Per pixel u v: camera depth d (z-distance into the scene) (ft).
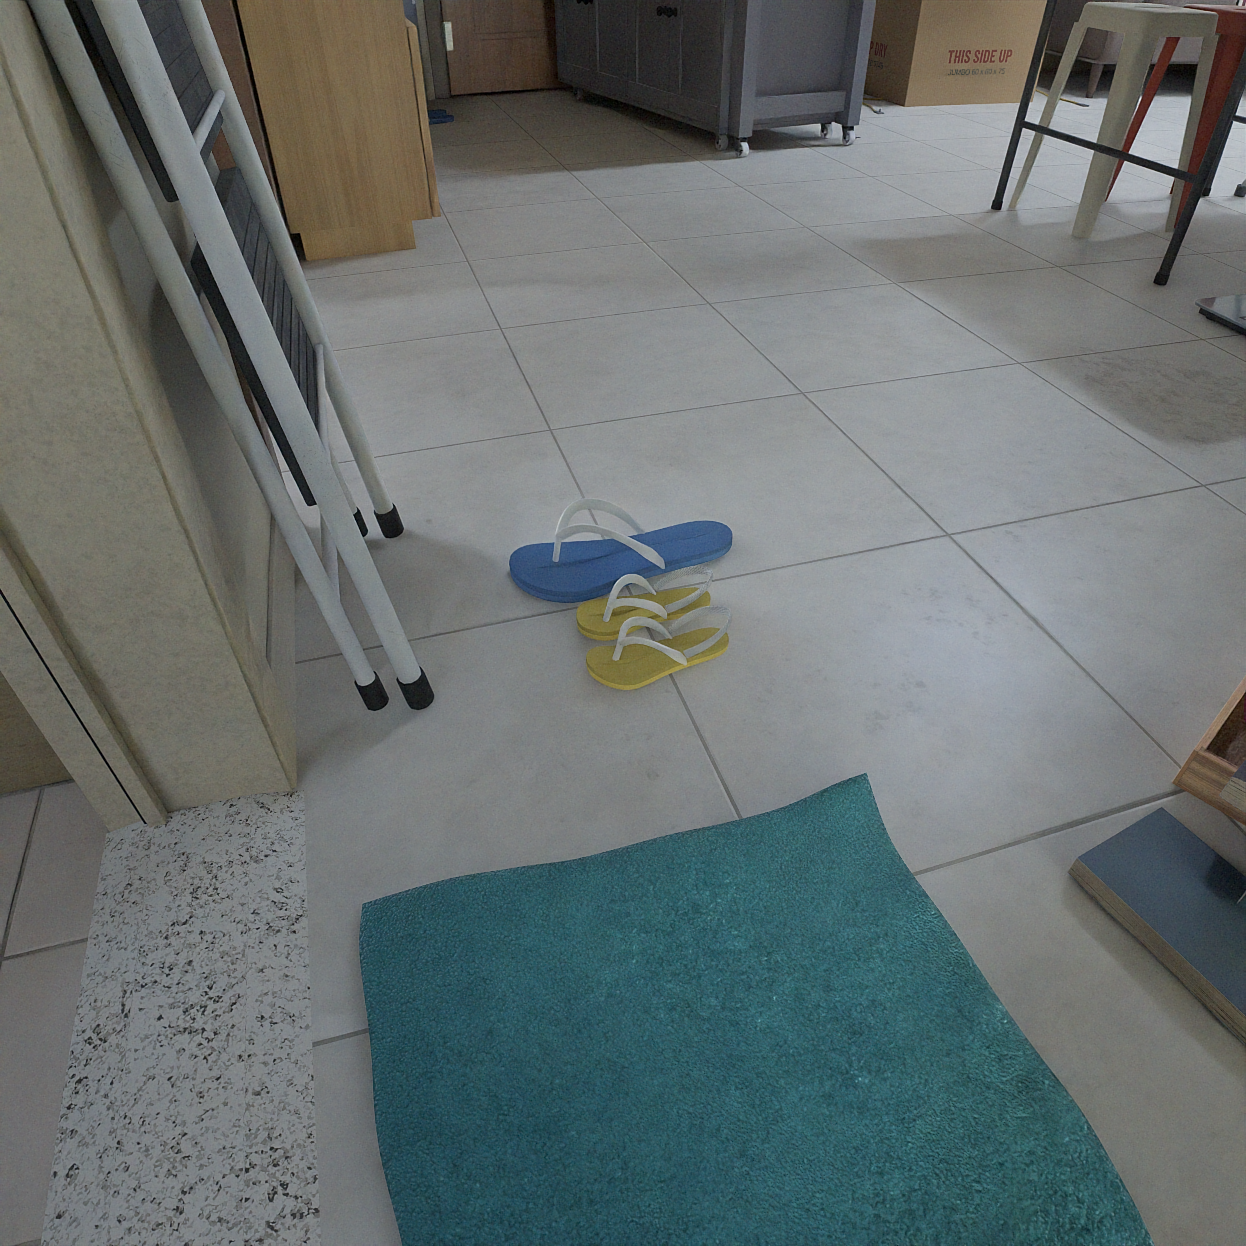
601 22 9.565
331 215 5.823
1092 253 5.995
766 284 5.468
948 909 2.097
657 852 2.197
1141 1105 1.733
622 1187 1.627
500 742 2.532
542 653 2.825
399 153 5.699
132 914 2.073
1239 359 4.603
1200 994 1.879
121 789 2.207
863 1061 1.799
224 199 2.092
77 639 1.888
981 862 2.198
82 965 1.997
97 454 1.643
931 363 4.534
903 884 2.112
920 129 9.343
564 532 3.034
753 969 1.966
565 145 8.727
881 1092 1.750
